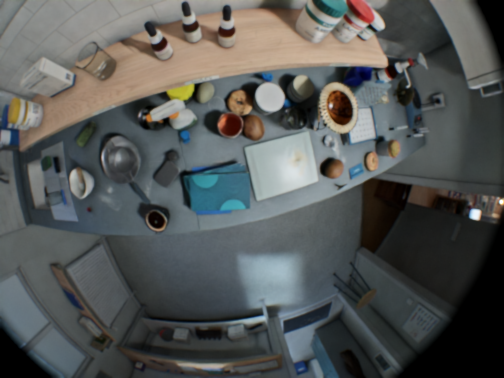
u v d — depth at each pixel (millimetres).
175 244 1454
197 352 896
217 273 1438
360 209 1463
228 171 558
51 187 580
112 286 1096
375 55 306
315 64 312
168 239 1456
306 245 1450
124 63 303
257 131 533
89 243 1168
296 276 1431
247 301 1416
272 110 518
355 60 304
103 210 583
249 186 540
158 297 1414
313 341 1248
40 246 568
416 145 595
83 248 1054
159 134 597
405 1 156
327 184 588
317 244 1449
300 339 1344
